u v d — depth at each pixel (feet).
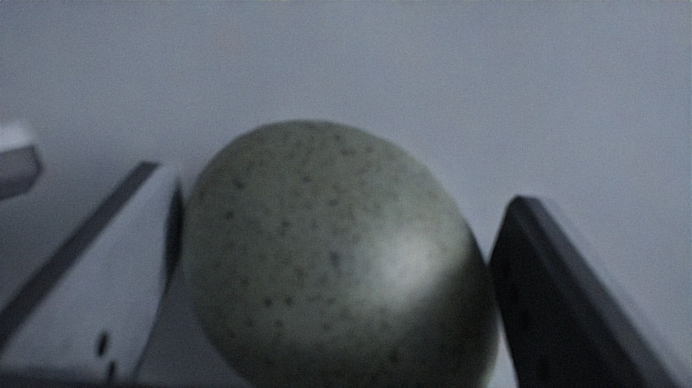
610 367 0.196
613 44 0.450
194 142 0.445
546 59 0.449
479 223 0.456
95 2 0.436
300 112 0.446
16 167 0.214
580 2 0.447
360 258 0.262
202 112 0.444
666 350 0.199
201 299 0.292
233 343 0.284
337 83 0.445
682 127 0.456
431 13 0.444
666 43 0.451
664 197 0.459
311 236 0.262
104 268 0.222
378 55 0.445
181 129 0.444
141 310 0.274
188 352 0.456
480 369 0.309
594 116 0.453
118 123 0.442
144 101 0.442
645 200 0.459
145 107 0.442
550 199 0.322
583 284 0.237
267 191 0.275
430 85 0.448
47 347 0.178
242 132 0.446
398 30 0.444
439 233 0.288
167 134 0.444
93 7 0.436
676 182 0.459
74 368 0.200
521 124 0.452
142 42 0.439
